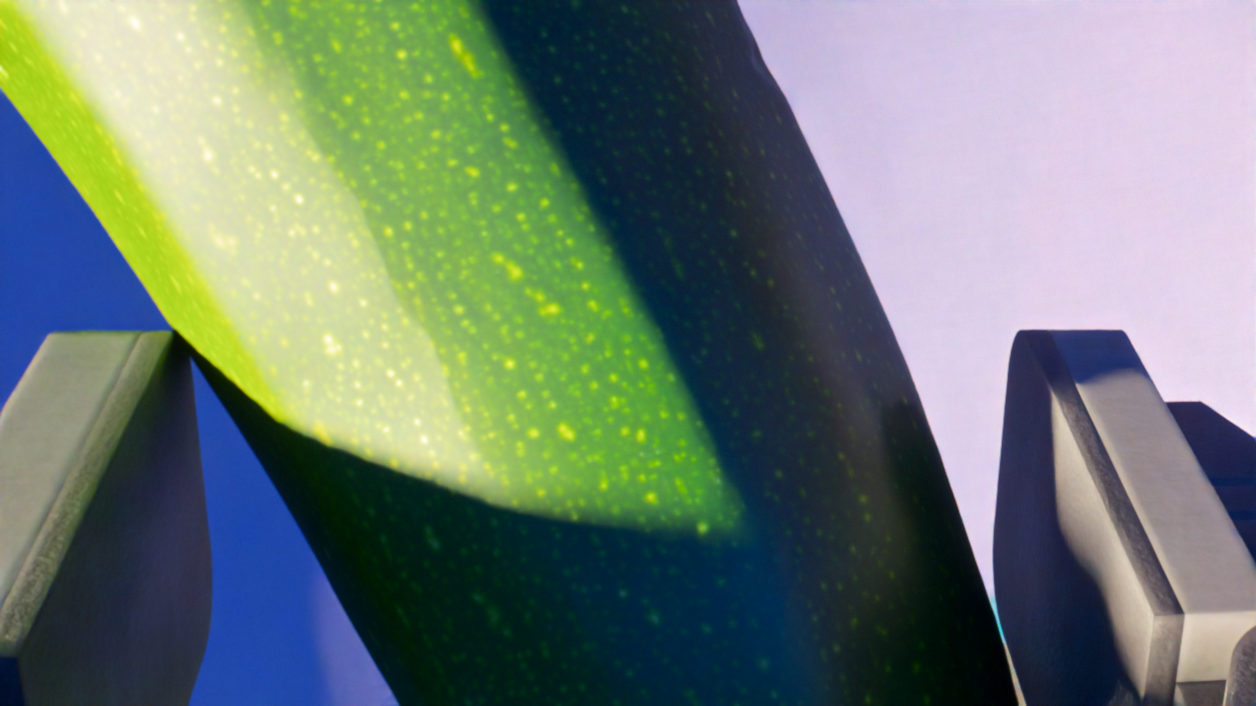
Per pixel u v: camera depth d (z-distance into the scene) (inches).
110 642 3.76
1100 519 4.09
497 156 3.95
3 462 3.71
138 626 3.98
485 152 3.94
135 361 4.16
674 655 4.00
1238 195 7.73
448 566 4.00
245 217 3.94
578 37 4.09
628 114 4.12
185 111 3.90
